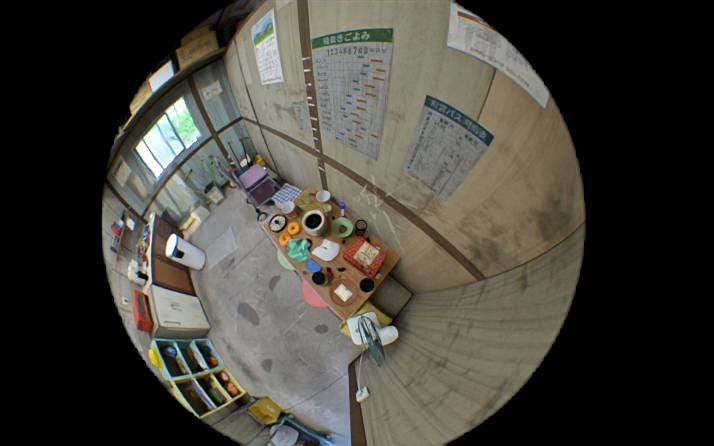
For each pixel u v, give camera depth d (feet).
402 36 0.472
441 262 2.162
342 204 3.061
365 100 1.297
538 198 0.443
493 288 1.150
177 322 1.684
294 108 2.227
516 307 0.568
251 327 3.571
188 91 1.921
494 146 0.658
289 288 4.373
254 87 2.500
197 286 4.011
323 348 3.409
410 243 2.562
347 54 0.902
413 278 3.384
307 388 2.564
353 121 1.652
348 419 1.757
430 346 1.486
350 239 3.263
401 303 4.072
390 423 0.467
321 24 0.610
